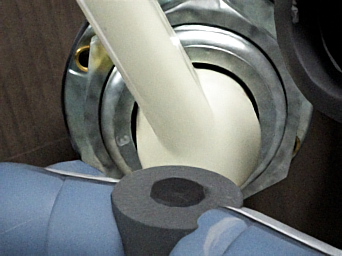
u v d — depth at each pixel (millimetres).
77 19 195
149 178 94
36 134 207
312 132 211
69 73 170
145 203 88
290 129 169
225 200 90
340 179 217
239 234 83
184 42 155
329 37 127
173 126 139
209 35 156
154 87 134
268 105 161
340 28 129
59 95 203
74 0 193
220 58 157
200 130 141
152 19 130
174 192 91
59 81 202
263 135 164
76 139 177
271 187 217
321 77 122
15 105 204
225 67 157
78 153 179
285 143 170
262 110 161
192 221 85
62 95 174
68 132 177
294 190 218
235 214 85
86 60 174
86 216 89
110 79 160
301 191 218
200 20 158
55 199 92
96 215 89
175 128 140
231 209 87
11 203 92
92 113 165
